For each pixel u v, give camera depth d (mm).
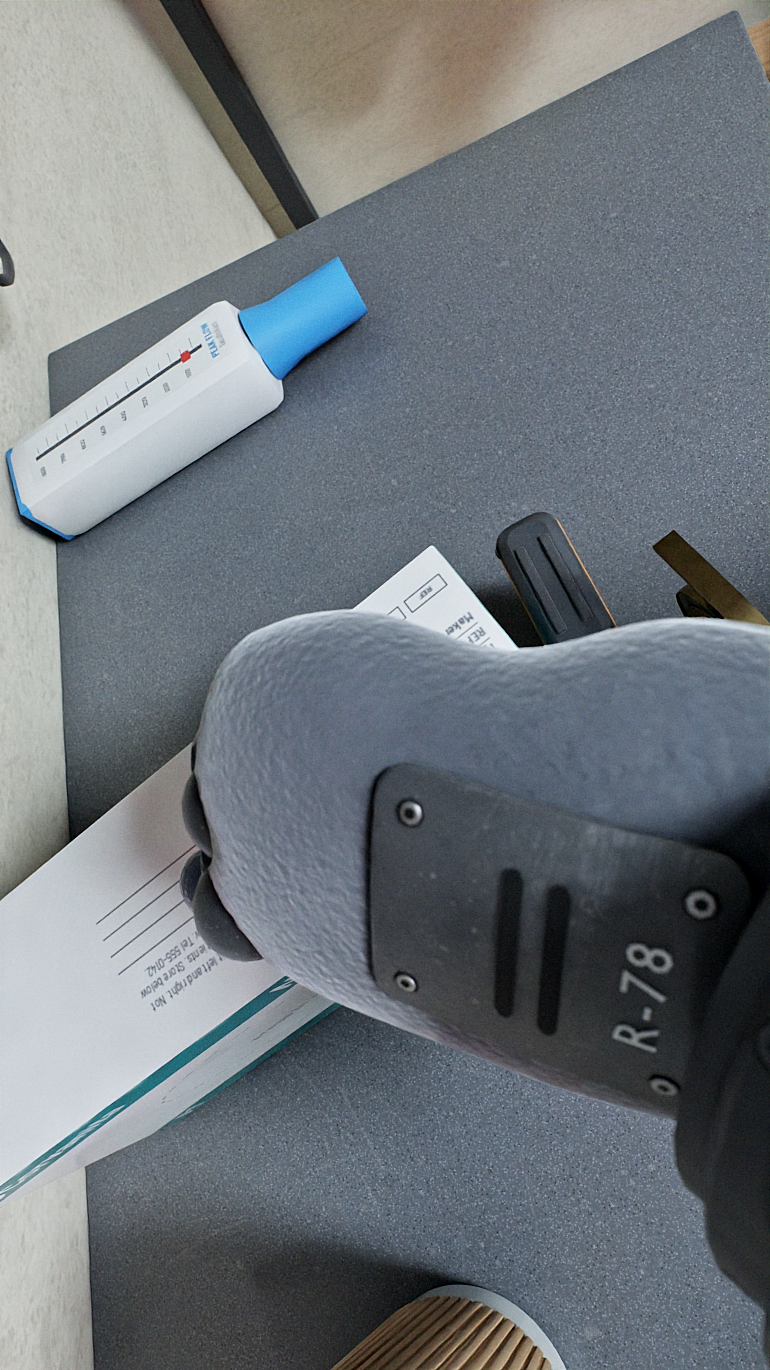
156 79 781
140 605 406
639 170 355
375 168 974
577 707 77
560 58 885
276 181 937
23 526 422
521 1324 261
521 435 347
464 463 354
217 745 103
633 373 334
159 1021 208
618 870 73
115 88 683
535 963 81
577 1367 262
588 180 364
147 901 218
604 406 335
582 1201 272
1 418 428
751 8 870
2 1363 291
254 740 98
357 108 900
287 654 97
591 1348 261
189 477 414
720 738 71
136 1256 327
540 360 352
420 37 840
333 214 418
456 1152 290
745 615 196
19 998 227
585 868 75
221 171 896
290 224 1030
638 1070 81
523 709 81
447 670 88
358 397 385
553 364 349
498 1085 290
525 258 367
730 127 343
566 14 843
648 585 311
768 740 69
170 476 419
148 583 407
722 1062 60
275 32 812
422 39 842
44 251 510
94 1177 343
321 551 372
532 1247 274
